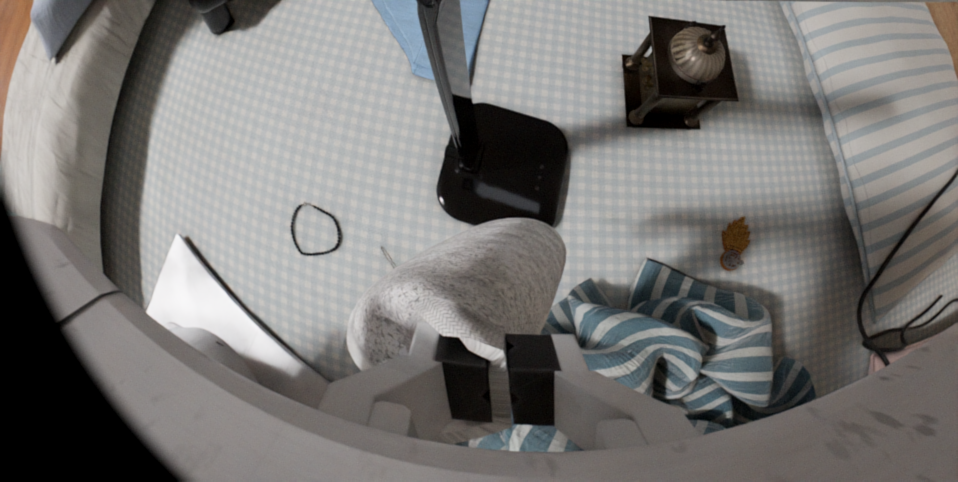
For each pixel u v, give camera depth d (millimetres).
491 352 57
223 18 380
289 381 191
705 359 336
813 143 628
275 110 382
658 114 552
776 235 520
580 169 492
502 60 540
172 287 163
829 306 473
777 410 345
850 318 465
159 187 231
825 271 505
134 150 226
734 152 576
